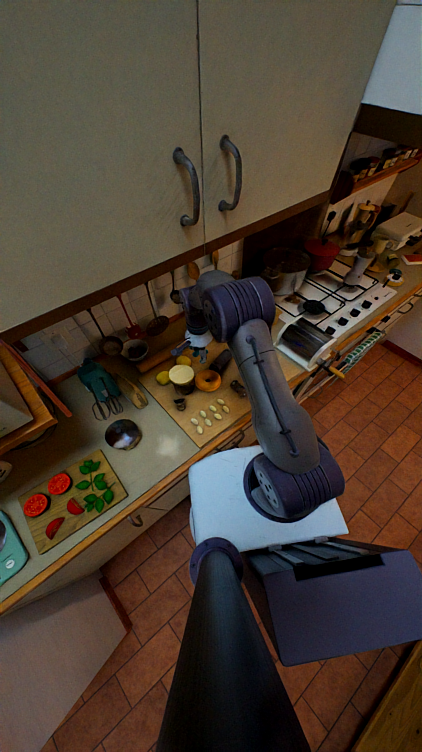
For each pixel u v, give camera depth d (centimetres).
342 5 37.9
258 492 43.4
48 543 67.8
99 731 108.1
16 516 72.8
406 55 45.4
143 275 49.5
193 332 63.9
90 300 46.1
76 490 74.8
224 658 9.9
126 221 40.4
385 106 51.0
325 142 54.7
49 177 31.0
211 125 38.3
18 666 67.9
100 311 86.4
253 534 44.6
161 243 47.1
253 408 38.2
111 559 140.1
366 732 100.2
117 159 34.0
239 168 41.7
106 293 47.2
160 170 38.3
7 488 76.8
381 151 121.9
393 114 90.0
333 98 48.2
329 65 43.2
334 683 115.1
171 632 124.3
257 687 8.5
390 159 125.1
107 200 36.7
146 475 78.7
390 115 90.7
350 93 49.8
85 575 118.0
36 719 62.8
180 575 136.2
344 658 119.3
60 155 30.3
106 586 129.4
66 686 75.4
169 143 36.5
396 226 138.4
